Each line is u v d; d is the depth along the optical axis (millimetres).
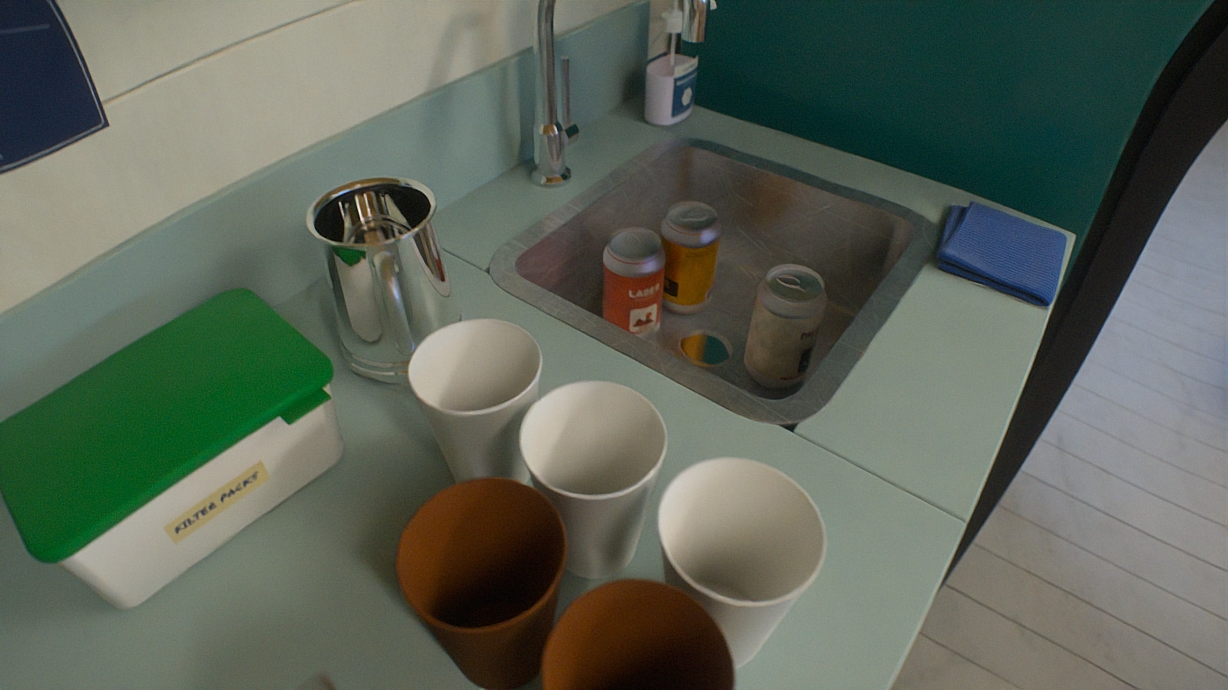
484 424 398
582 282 792
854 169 794
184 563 417
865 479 479
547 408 400
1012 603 1322
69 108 418
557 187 768
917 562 431
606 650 340
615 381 548
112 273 482
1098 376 1785
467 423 395
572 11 791
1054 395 869
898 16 750
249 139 547
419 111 658
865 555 436
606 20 825
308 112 580
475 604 405
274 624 402
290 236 600
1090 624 1273
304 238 613
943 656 1252
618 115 900
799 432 510
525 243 686
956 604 1331
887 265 756
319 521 456
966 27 710
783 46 856
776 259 846
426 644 395
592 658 337
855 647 392
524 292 629
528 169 798
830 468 486
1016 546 1419
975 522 1065
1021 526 1455
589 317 603
